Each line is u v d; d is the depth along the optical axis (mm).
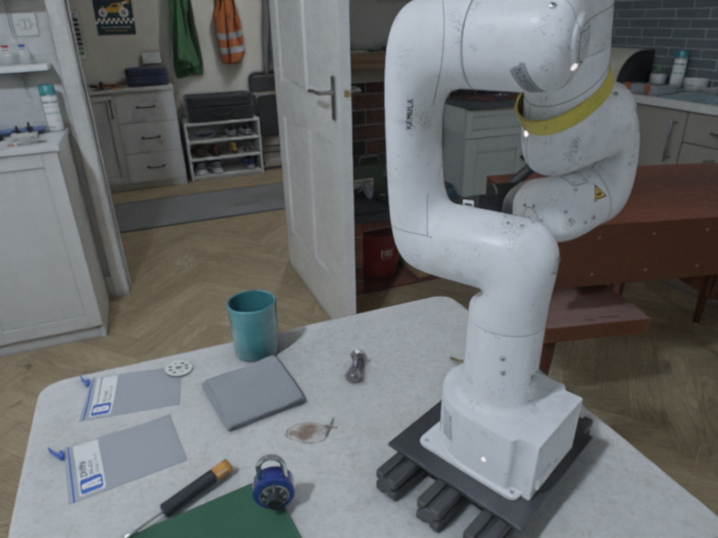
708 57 2623
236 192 4235
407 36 446
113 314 2488
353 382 794
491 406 558
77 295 2178
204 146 4802
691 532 546
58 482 629
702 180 1694
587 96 487
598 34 452
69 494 612
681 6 2701
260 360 831
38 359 2158
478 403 566
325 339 907
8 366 2115
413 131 494
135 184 4369
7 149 1871
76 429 714
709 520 559
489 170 2688
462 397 582
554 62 390
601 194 582
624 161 557
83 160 2343
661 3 2802
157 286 2747
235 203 3974
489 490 559
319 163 2143
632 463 636
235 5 4393
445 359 845
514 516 528
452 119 2624
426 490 568
